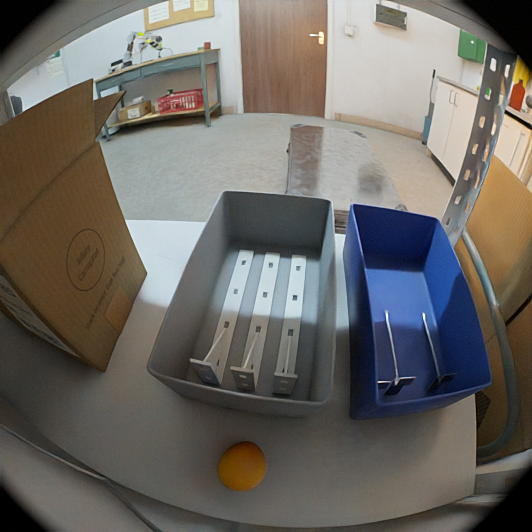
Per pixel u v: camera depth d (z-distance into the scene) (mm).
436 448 192
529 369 178
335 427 236
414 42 1412
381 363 278
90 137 199
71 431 212
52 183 168
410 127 2238
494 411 227
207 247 322
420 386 249
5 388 224
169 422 242
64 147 165
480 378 177
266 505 178
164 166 1733
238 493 188
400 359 278
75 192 203
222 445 227
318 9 1427
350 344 294
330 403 256
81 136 183
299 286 354
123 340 309
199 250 297
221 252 379
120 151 2098
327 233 339
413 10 1102
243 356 291
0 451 89
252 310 335
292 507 174
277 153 1779
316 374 251
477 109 200
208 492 188
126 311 327
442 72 1551
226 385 271
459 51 1190
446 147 1537
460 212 333
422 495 153
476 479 139
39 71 1471
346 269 356
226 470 177
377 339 299
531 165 648
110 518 103
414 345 287
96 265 257
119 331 311
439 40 1259
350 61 1849
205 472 204
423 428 215
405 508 148
